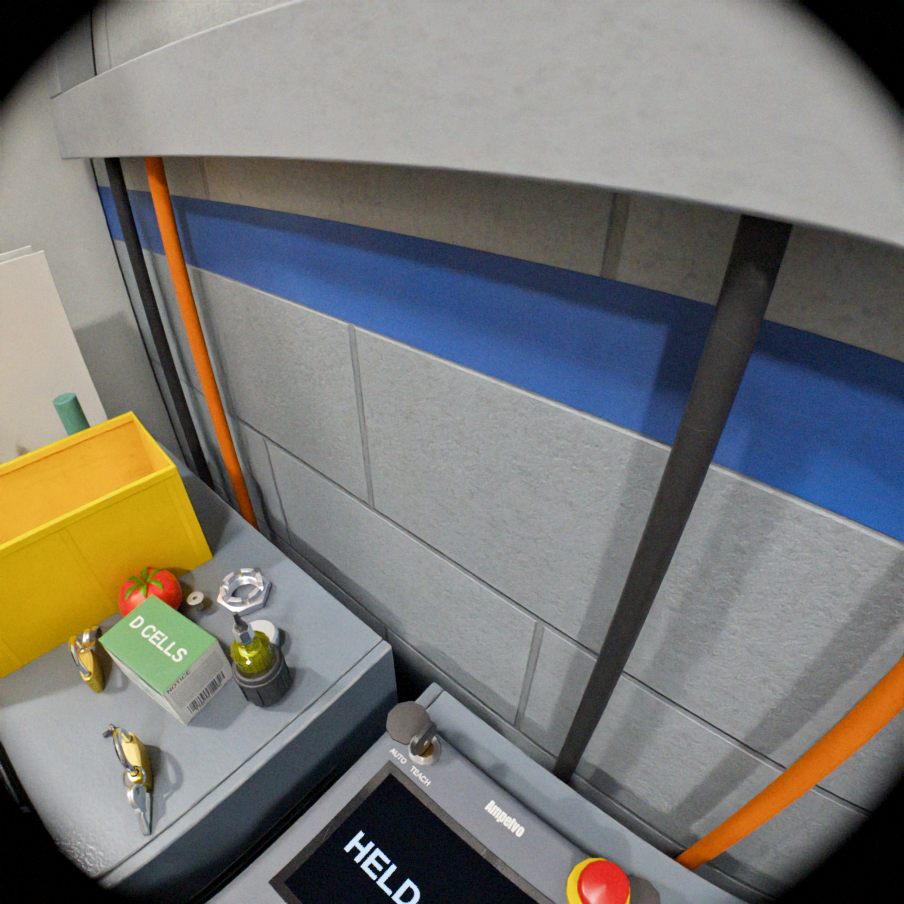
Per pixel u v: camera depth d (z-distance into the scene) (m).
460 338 0.314
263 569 0.506
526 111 0.171
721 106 0.132
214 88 0.284
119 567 0.438
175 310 0.624
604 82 0.150
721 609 0.273
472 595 0.447
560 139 0.168
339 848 0.269
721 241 0.193
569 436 0.292
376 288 0.346
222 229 0.452
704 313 0.211
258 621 0.435
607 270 0.232
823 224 0.129
